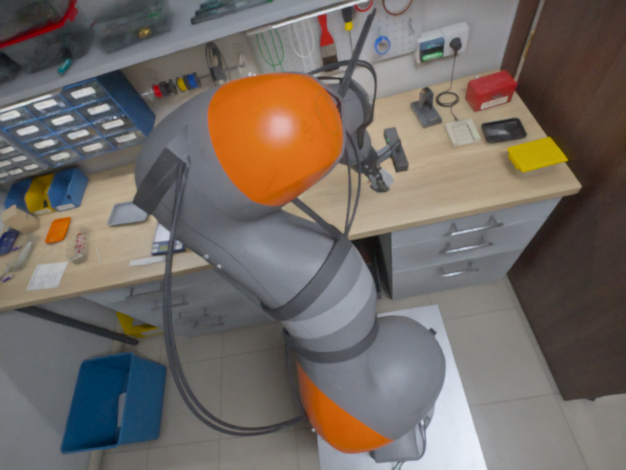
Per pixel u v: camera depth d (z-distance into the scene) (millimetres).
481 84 1137
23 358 1461
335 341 390
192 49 1083
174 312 1541
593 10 854
